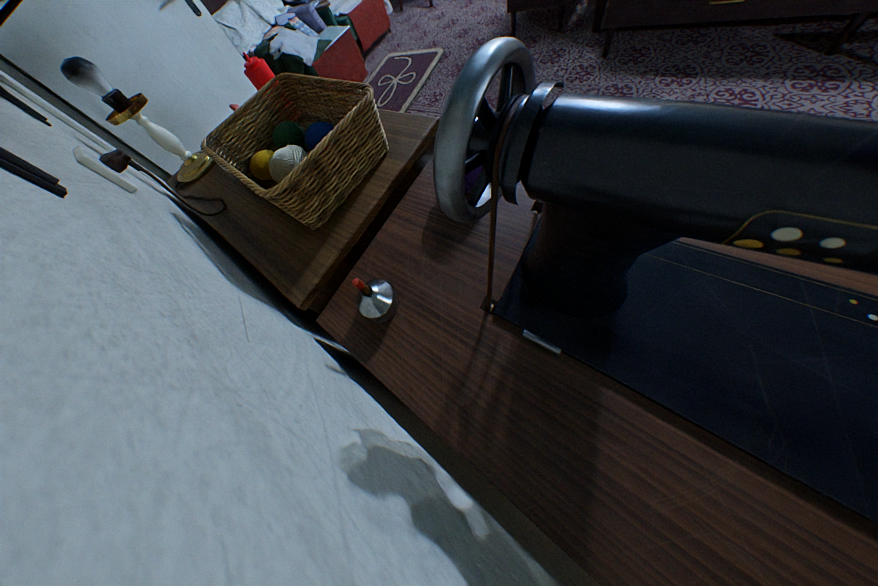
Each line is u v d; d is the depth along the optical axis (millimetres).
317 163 411
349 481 158
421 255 417
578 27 1761
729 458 219
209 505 93
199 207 678
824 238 121
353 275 442
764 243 136
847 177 112
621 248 197
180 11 1608
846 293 241
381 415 306
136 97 686
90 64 581
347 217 477
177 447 105
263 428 149
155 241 323
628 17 1336
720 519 205
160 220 443
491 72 176
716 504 209
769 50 1204
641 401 253
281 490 120
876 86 981
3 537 59
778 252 136
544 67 1667
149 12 1505
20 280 127
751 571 190
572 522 229
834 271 254
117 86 1471
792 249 130
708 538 203
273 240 513
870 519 183
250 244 530
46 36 1254
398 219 472
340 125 413
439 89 1934
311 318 572
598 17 1612
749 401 227
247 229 560
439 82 1982
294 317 466
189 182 763
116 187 444
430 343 345
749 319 253
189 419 121
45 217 197
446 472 281
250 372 195
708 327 260
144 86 1557
